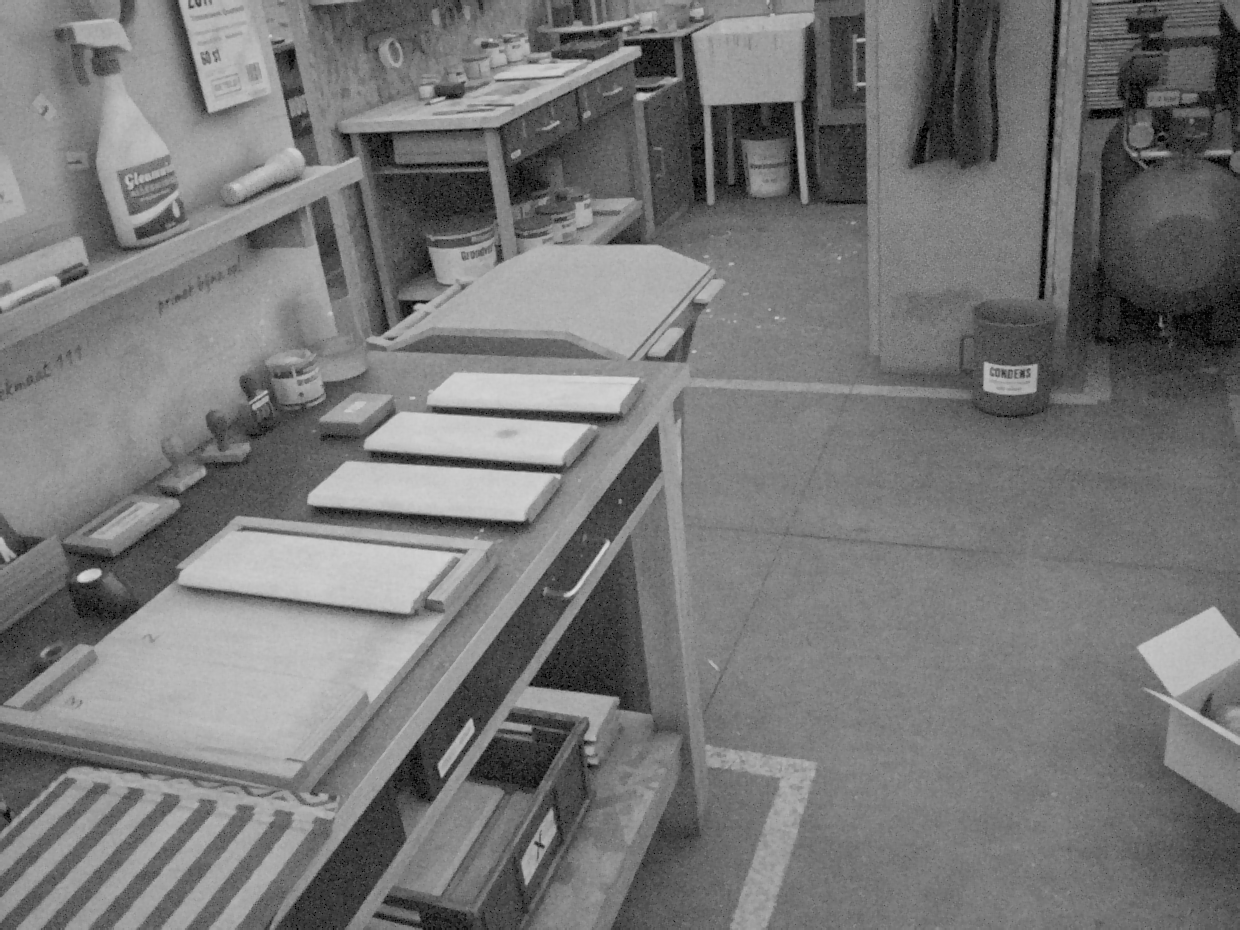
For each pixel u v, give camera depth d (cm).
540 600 140.1
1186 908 187.9
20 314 124.3
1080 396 360.7
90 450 151.1
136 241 146.5
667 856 209.6
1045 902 191.9
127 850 94.6
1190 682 212.8
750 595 281.8
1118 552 281.6
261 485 156.2
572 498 143.5
